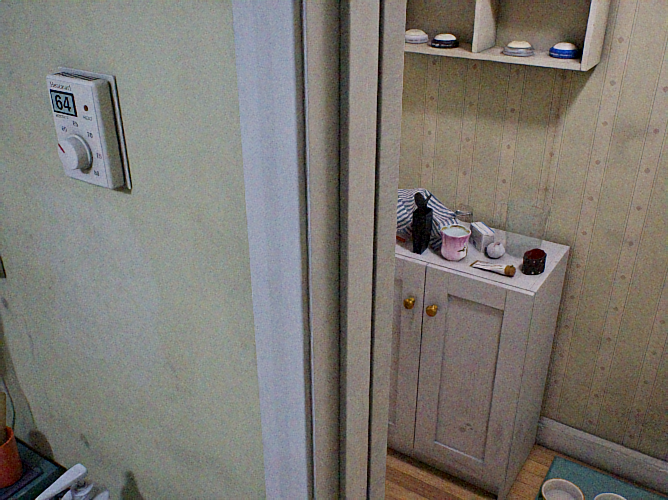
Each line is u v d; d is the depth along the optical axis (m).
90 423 1.033
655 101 1.709
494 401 1.926
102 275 0.848
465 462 2.084
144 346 0.859
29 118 0.801
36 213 0.878
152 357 0.859
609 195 1.867
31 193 0.865
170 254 0.753
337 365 0.740
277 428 0.742
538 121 1.896
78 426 1.061
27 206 0.883
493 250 1.885
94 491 0.949
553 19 1.762
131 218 0.767
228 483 0.877
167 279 0.775
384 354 0.841
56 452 1.149
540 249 1.845
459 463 2.099
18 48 0.759
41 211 0.869
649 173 1.785
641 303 1.938
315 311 0.667
